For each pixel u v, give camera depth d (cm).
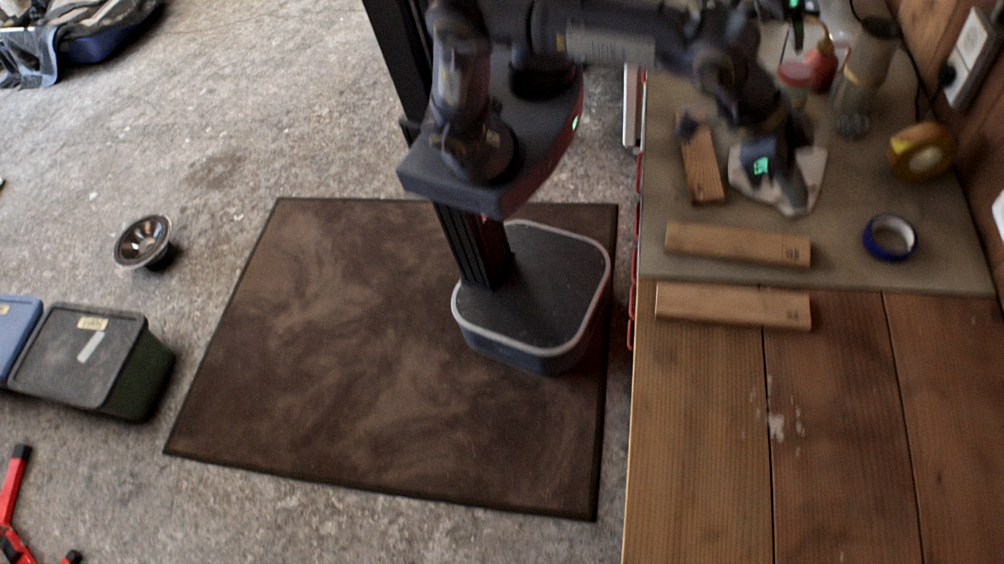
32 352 199.7
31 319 209.3
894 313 91.6
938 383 83.8
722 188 109.3
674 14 55.3
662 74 133.2
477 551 166.1
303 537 175.1
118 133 319.1
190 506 185.6
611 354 195.1
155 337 208.5
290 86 313.9
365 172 264.4
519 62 123.2
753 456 82.8
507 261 191.4
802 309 92.7
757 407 86.8
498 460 180.0
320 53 328.2
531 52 120.1
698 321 96.2
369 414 195.3
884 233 100.4
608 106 265.1
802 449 82.2
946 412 81.2
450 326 210.2
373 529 173.8
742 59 52.7
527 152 116.9
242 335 222.0
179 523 182.6
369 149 273.0
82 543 182.2
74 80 369.6
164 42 373.2
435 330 210.2
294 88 312.1
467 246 168.1
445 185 115.9
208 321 229.1
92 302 245.7
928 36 116.8
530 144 118.1
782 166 58.4
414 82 119.0
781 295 94.7
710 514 79.3
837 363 88.5
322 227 248.0
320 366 208.8
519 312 180.4
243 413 202.4
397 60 115.5
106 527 184.7
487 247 173.0
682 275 101.9
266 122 298.5
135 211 275.9
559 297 181.3
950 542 71.2
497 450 181.8
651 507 81.1
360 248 238.0
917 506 75.0
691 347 94.0
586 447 178.2
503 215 116.1
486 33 65.1
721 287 99.4
